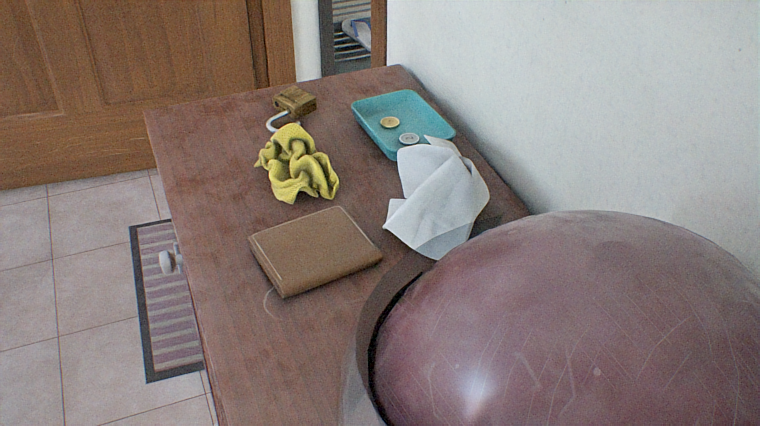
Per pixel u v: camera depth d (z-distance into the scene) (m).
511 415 0.372
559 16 0.720
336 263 0.742
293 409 0.629
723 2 0.528
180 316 1.900
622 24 0.635
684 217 0.617
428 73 1.052
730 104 0.543
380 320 0.481
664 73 0.601
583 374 0.366
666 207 0.636
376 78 1.075
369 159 0.916
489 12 0.847
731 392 0.372
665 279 0.390
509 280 0.401
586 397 0.363
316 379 0.653
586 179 0.740
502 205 0.845
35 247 2.117
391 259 0.774
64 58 2.106
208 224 0.818
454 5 0.927
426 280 0.449
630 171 0.671
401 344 0.426
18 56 2.073
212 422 1.661
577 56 0.707
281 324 0.704
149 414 1.677
